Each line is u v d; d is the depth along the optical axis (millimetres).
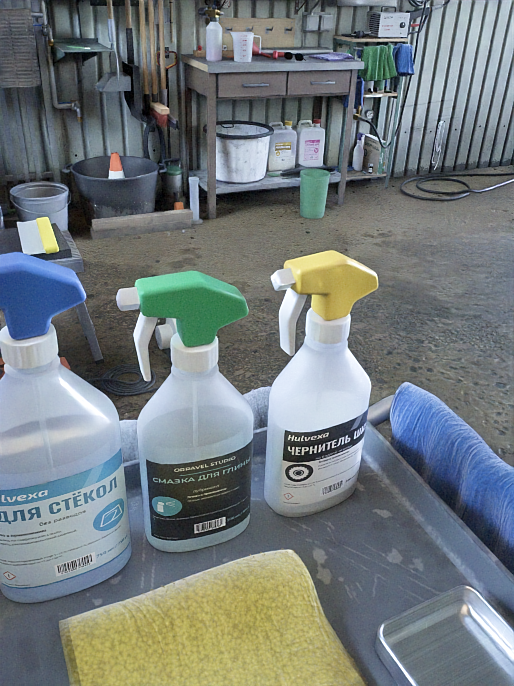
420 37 4206
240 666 445
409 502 600
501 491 555
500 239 3635
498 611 504
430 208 4072
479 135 4802
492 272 3229
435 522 568
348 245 3471
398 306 2859
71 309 2725
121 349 2455
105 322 2640
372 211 3981
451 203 4177
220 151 3671
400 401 661
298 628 467
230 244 3425
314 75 3576
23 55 3105
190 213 3565
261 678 438
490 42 4460
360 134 4268
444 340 2608
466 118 4676
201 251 3324
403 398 662
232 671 441
